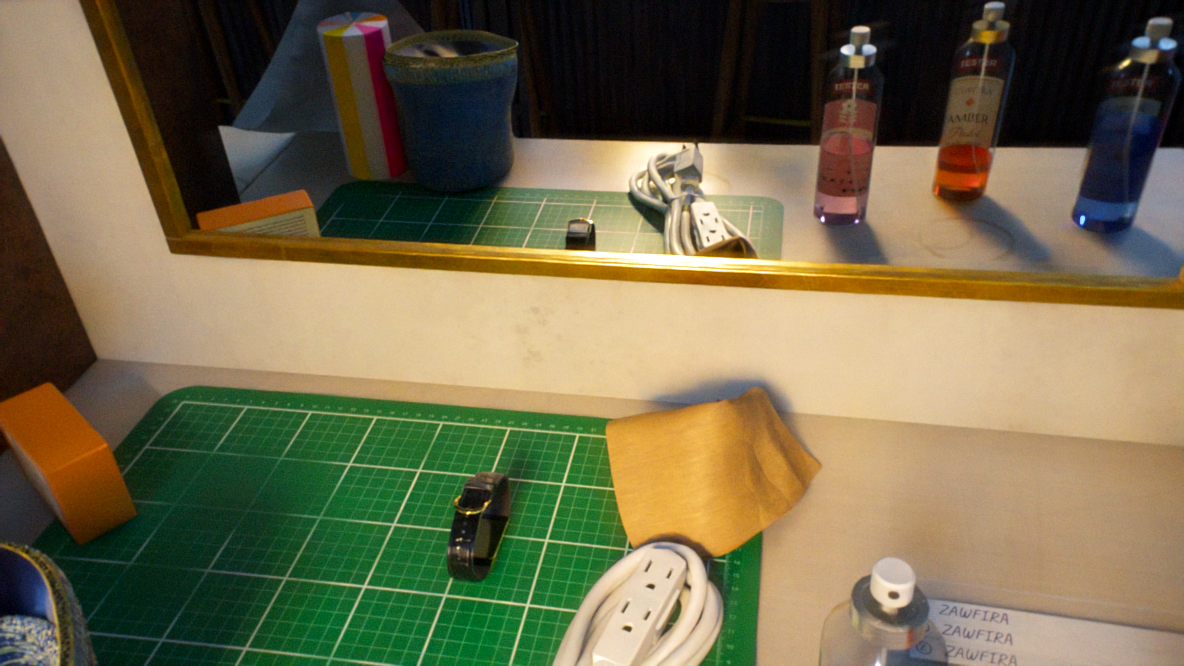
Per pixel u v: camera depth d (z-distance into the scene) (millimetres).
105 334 817
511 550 633
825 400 716
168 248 754
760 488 626
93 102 695
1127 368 656
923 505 649
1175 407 666
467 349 754
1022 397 683
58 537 671
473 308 731
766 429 643
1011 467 673
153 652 592
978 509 645
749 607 588
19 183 743
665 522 618
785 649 568
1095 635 563
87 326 815
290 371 802
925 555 617
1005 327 656
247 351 798
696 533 607
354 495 682
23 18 670
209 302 777
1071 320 644
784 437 673
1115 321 639
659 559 578
